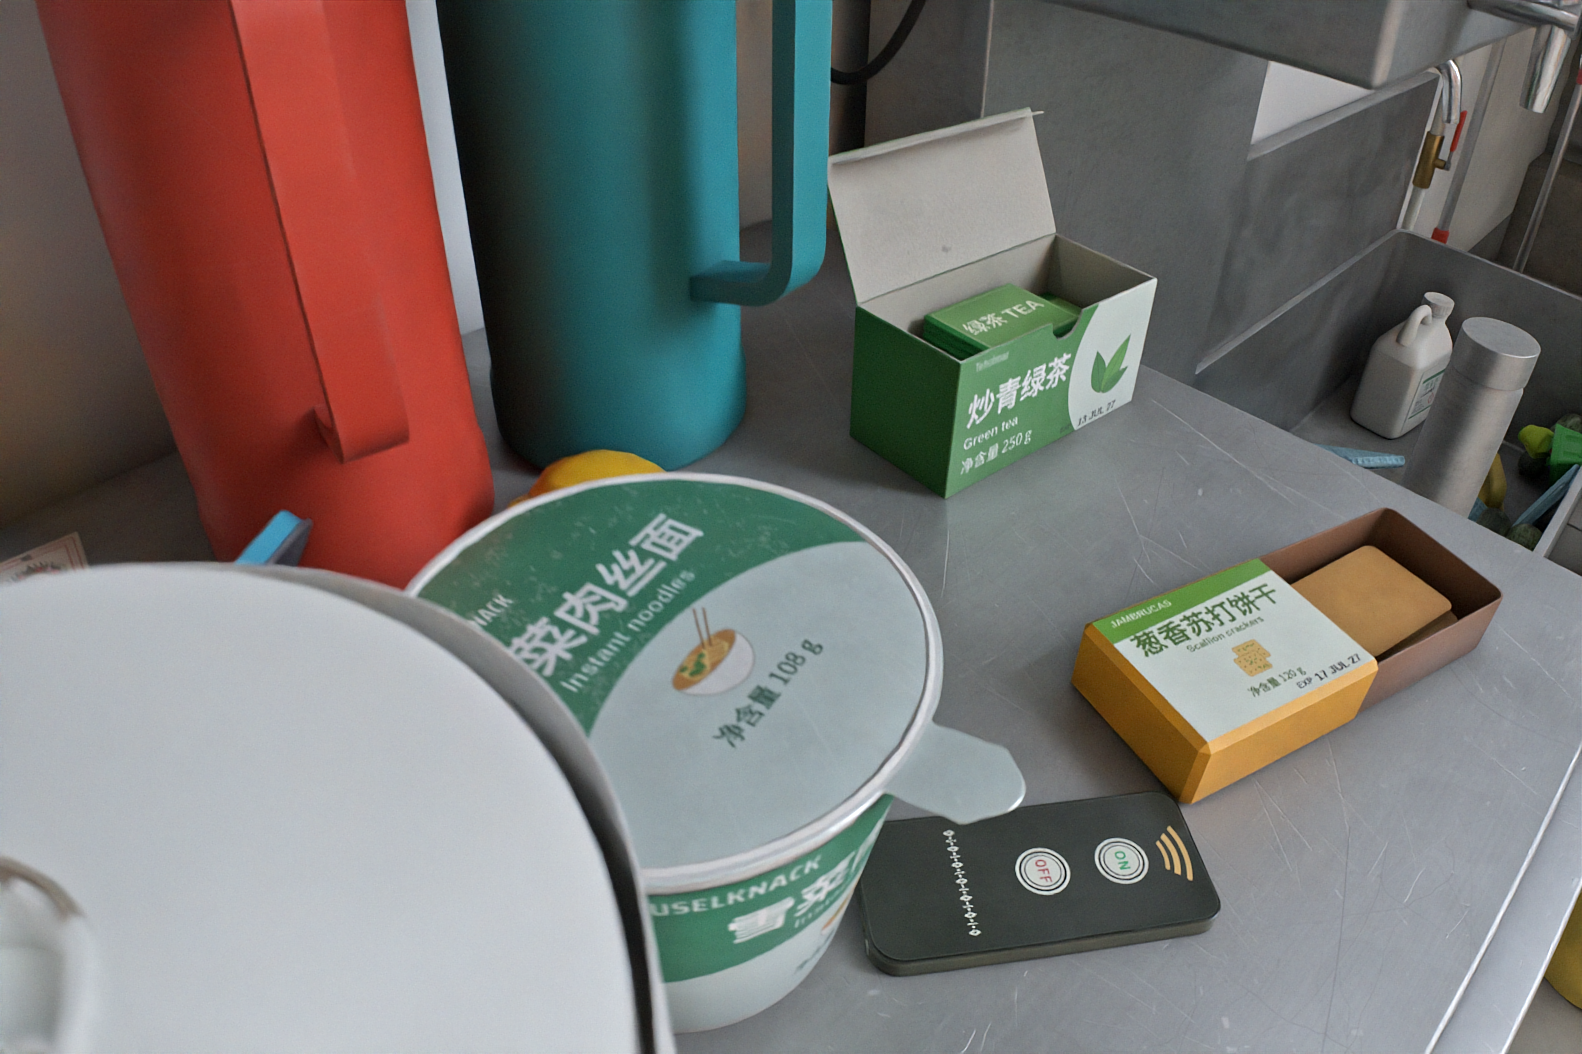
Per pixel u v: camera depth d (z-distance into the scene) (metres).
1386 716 0.388
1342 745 0.377
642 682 0.250
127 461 0.511
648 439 0.481
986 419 0.479
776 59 0.367
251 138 0.307
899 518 0.478
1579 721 0.384
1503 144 2.356
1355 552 0.438
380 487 0.398
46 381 0.464
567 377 0.460
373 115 0.334
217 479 0.384
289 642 0.130
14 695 0.120
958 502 0.488
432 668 0.128
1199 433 0.537
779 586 0.278
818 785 0.228
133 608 0.134
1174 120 0.849
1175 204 0.918
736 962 0.256
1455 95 1.095
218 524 0.405
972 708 0.391
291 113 0.264
